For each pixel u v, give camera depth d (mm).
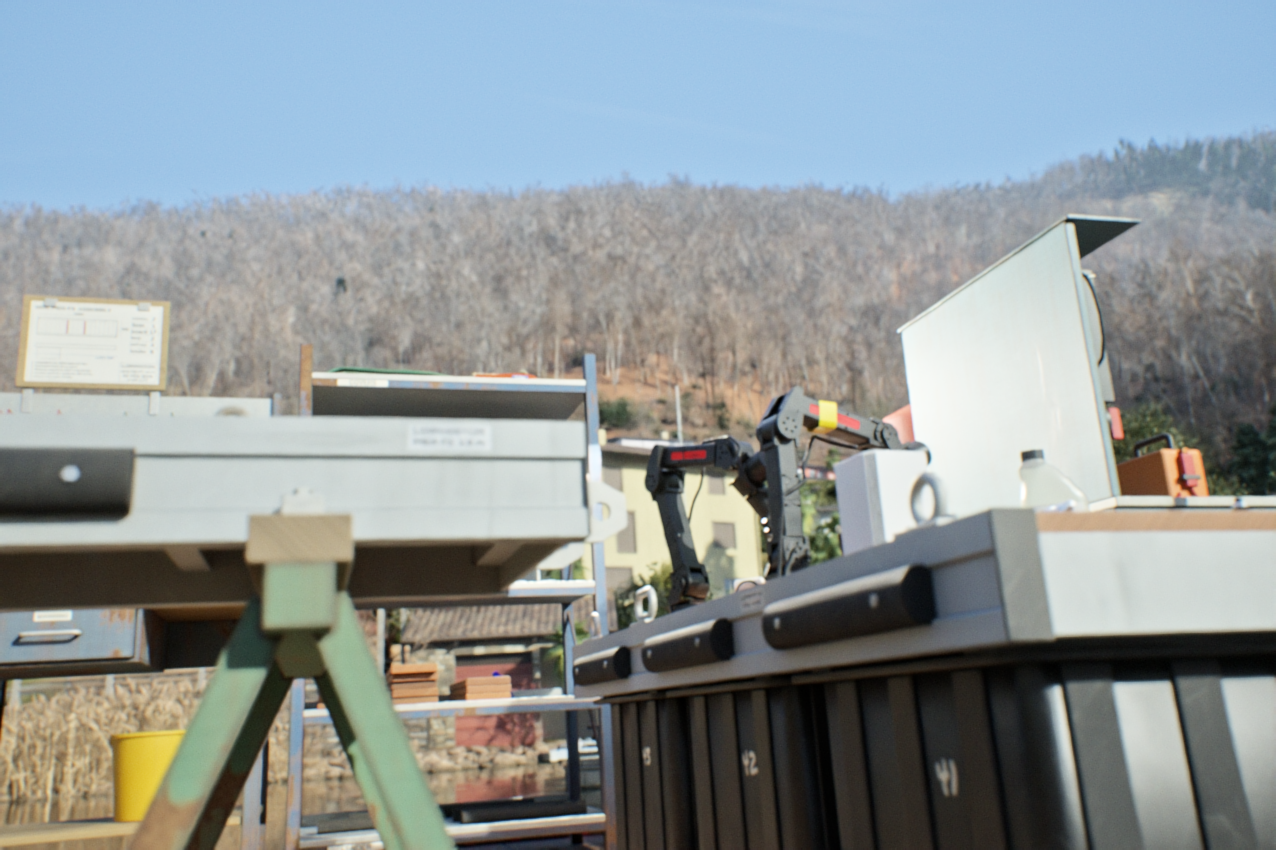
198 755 962
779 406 2327
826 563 1443
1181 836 1143
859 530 1737
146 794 3259
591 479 3813
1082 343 2458
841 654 1398
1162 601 1124
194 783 956
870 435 2331
